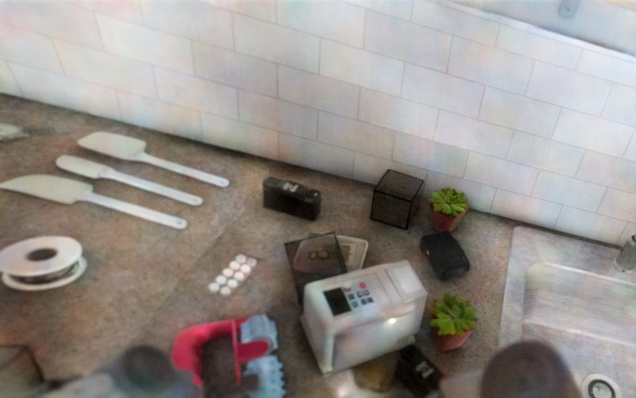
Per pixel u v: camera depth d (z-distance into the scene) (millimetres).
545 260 1113
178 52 993
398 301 815
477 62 969
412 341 870
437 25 933
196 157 1073
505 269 1064
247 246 939
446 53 962
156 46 989
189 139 1107
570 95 997
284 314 856
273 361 729
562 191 1134
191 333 736
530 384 462
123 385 496
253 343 747
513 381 467
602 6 904
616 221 1176
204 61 1001
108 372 500
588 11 910
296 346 820
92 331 759
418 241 1058
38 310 767
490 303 986
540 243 1150
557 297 1161
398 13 924
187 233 926
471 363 878
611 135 1044
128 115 1082
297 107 1048
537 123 1037
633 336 1218
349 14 931
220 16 947
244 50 983
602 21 919
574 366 1140
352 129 1071
